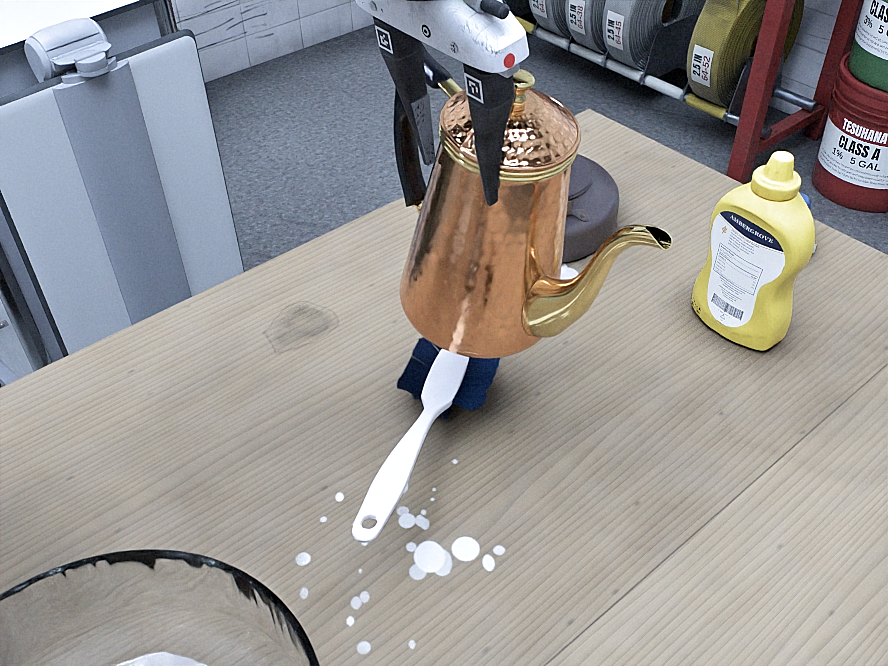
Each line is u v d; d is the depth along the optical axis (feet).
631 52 8.679
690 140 8.848
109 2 4.292
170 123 4.428
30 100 3.848
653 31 8.732
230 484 2.435
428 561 2.246
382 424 2.592
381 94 9.626
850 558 2.242
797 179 2.505
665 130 8.998
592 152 3.697
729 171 8.193
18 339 4.874
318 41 10.568
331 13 10.487
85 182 4.212
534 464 2.476
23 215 4.070
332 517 2.351
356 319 2.935
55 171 4.088
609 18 8.554
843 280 3.060
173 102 4.385
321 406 2.647
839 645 2.070
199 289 5.084
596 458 2.490
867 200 7.816
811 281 3.058
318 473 2.460
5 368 6.001
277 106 9.451
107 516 2.360
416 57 1.790
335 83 9.827
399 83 1.822
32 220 4.115
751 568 2.224
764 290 2.644
